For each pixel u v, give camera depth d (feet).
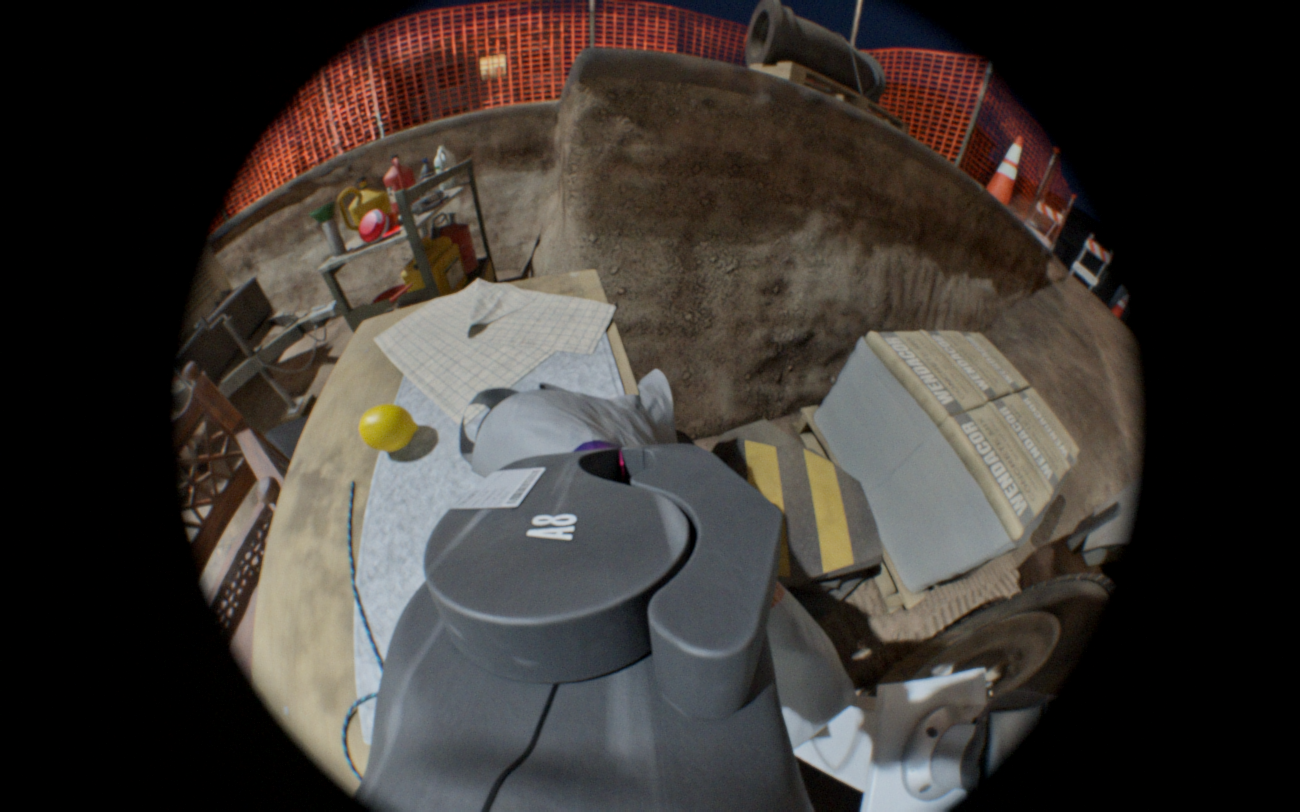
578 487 0.212
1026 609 1.409
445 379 1.196
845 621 2.802
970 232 4.449
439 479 0.906
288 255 4.901
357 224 2.571
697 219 3.279
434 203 3.355
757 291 3.912
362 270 6.315
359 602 0.600
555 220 4.092
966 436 2.087
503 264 7.553
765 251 3.757
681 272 3.590
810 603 2.683
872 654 2.518
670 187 2.923
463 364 1.260
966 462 2.020
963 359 2.942
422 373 1.214
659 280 3.559
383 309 3.056
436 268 4.094
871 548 2.416
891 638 2.607
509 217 7.232
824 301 4.237
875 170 3.188
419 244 2.725
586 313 1.525
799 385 4.687
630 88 2.099
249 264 4.189
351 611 0.588
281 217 4.139
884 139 2.806
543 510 0.174
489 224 7.128
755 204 3.328
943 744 0.400
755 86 2.234
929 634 2.559
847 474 2.932
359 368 1.250
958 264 5.011
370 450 0.956
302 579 0.592
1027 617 1.330
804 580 2.306
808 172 3.149
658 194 2.952
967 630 1.935
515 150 6.212
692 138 2.583
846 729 0.766
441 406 1.100
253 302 3.188
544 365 1.279
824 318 4.383
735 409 4.365
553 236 3.944
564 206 3.160
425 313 1.565
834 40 2.262
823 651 0.556
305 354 5.249
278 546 0.627
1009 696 0.321
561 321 1.478
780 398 4.592
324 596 0.587
